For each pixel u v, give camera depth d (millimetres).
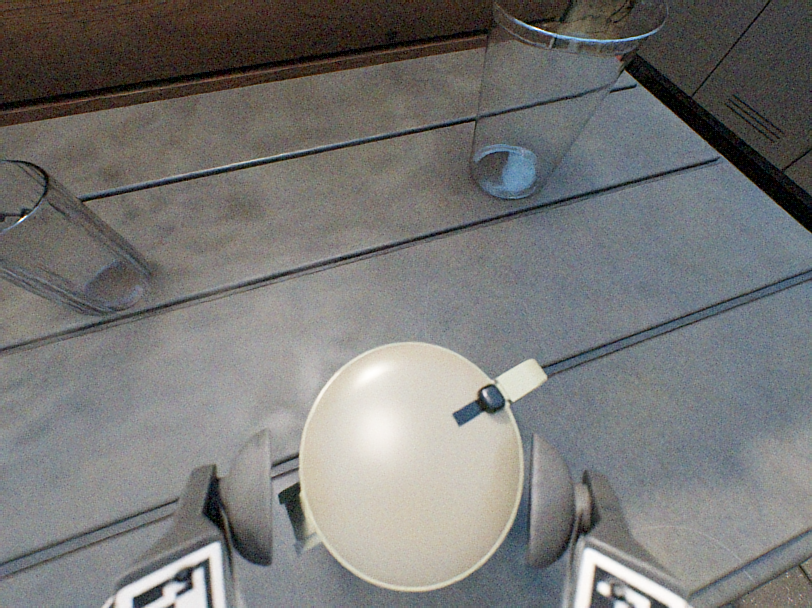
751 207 329
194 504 83
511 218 323
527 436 225
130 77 429
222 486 99
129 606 63
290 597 183
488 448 107
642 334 268
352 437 107
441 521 97
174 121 369
